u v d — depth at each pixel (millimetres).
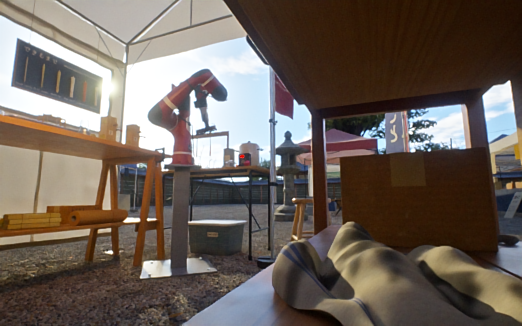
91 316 1028
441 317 133
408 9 314
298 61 431
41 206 1860
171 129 1846
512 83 537
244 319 166
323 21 335
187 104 1885
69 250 2412
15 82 1728
